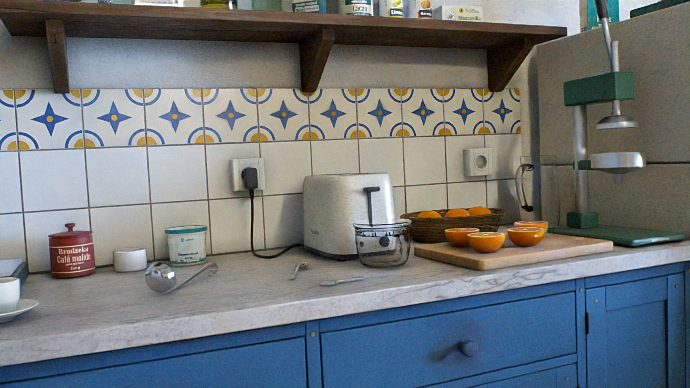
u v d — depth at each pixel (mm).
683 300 1338
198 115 1485
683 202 1393
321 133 1610
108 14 1200
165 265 1054
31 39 1344
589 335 1233
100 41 1400
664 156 1433
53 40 1220
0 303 890
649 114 1464
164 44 1456
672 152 1412
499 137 1830
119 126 1415
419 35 1556
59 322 893
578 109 1512
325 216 1351
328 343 1010
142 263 1331
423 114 1728
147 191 1444
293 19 1348
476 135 1800
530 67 1880
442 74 1758
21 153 1337
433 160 1745
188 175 1480
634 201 1524
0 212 1325
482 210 1602
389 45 1674
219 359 940
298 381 992
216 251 1512
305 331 995
